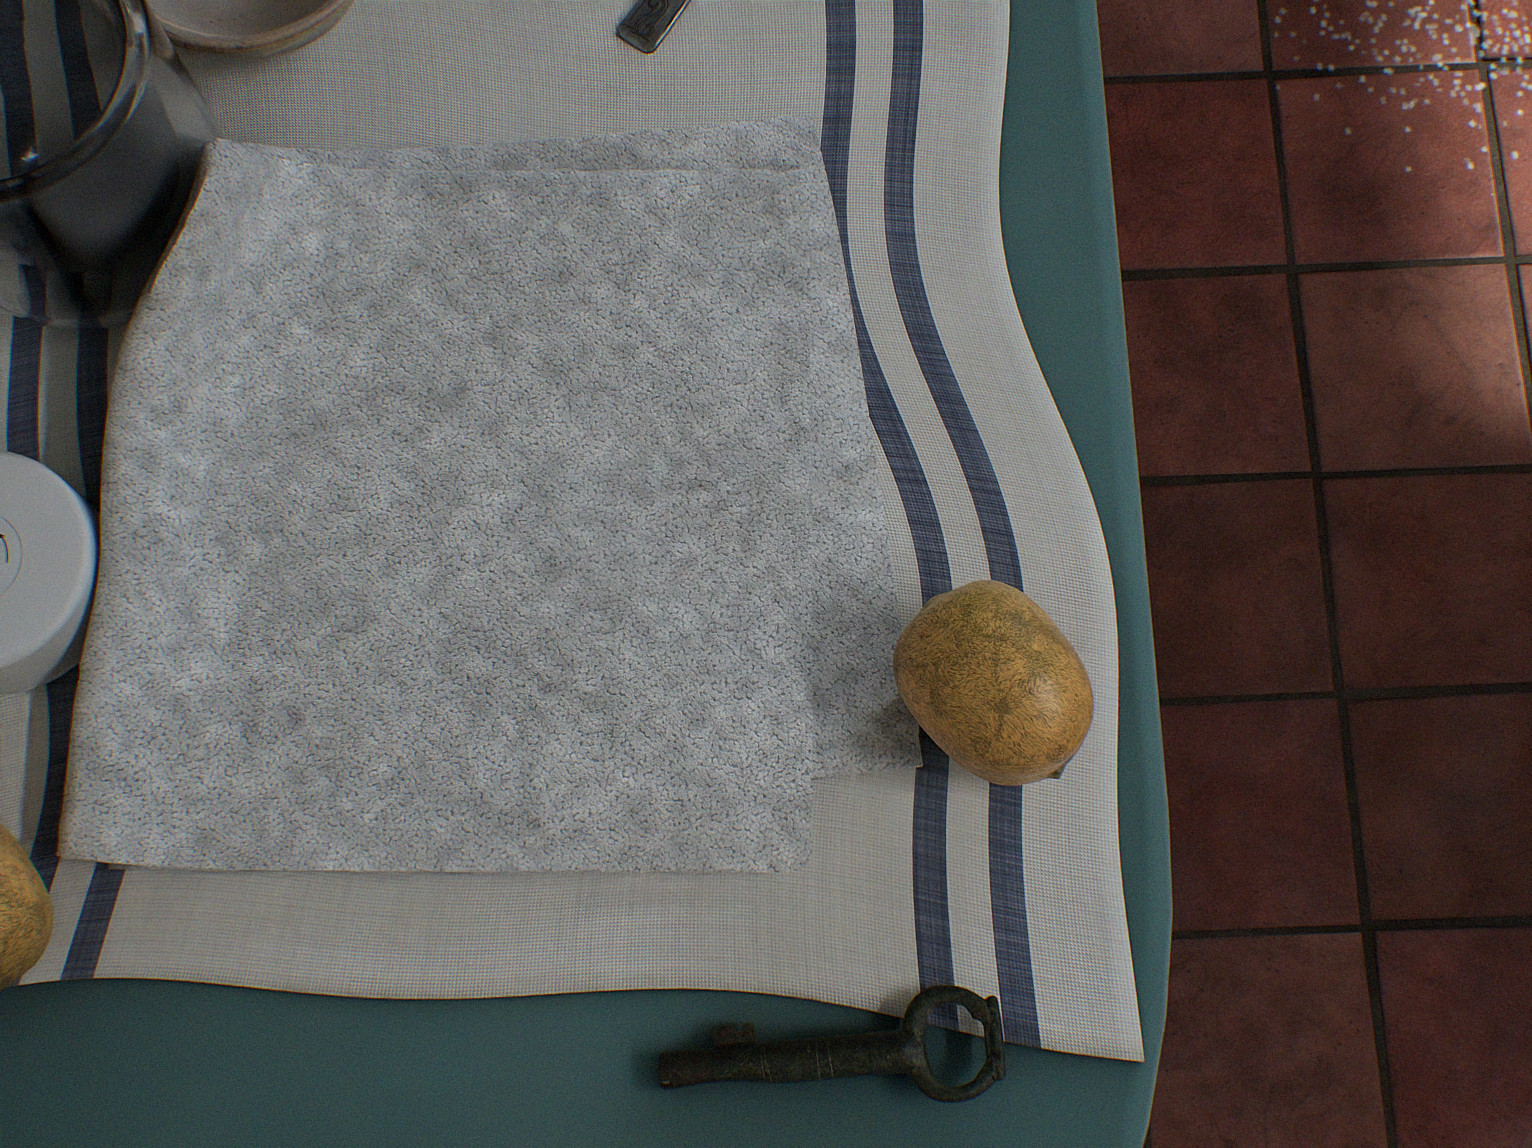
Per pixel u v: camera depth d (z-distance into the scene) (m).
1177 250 1.504
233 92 0.561
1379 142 1.526
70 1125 0.488
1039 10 0.565
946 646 0.469
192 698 0.505
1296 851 1.383
